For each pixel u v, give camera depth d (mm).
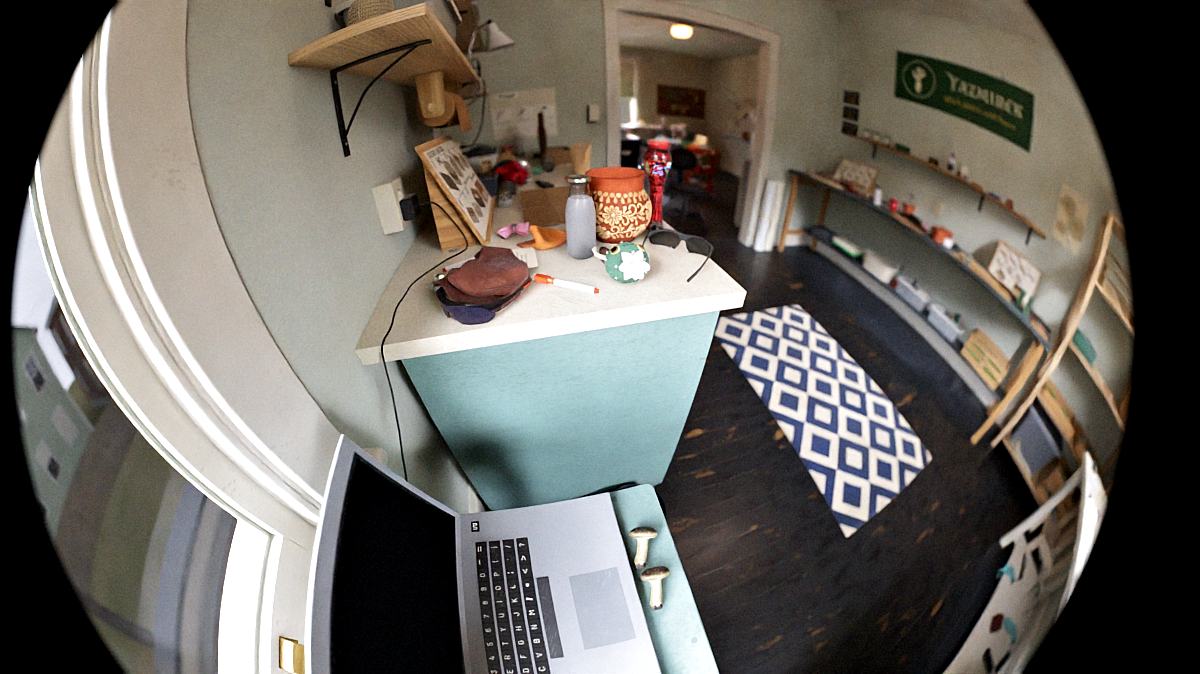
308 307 348
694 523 1015
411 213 635
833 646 491
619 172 708
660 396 722
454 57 528
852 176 2051
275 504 241
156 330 105
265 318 257
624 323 540
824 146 2322
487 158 1459
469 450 717
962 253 1044
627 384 670
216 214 171
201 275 149
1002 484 532
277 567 199
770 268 2541
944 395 1197
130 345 84
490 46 905
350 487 233
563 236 757
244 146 192
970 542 463
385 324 517
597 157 2214
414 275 659
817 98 1990
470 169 968
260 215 243
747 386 1521
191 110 97
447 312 496
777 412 1363
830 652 477
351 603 160
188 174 114
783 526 933
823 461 1109
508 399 629
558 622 281
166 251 104
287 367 273
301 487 259
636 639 258
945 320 1288
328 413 362
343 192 448
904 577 561
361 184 518
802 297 2163
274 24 157
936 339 1544
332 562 169
